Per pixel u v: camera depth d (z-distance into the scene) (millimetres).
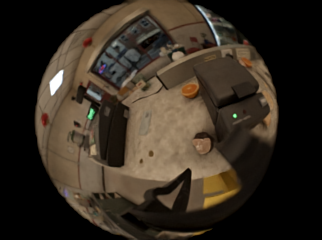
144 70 2260
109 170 2043
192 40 1064
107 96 2997
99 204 455
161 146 274
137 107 487
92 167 1954
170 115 307
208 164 157
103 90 2655
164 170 225
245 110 63
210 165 152
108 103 419
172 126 282
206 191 550
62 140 1157
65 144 1246
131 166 317
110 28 641
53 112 770
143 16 548
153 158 271
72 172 1007
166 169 223
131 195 1146
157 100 394
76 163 1393
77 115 2109
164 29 1025
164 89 399
